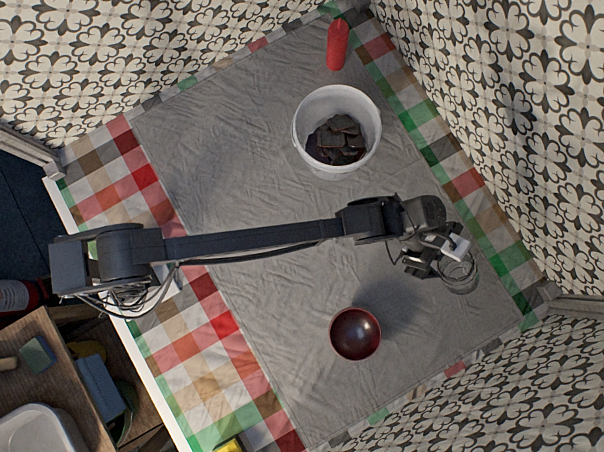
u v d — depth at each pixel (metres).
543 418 0.677
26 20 0.735
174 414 1.053
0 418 1.091
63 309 1.372
